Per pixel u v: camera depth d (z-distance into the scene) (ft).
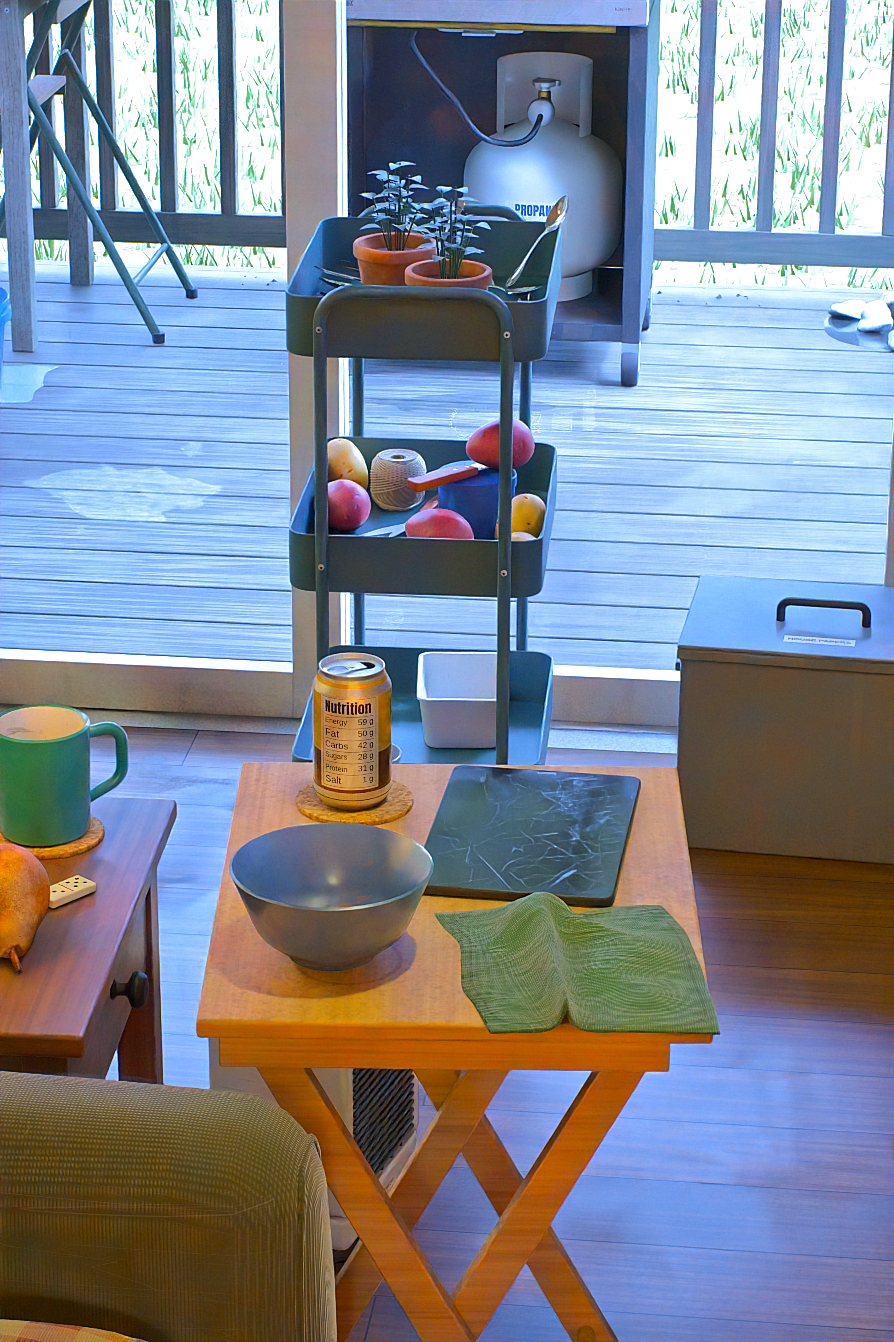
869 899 13.056
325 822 8.673
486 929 8.048
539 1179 8.000
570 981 7.761
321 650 12.643
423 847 8.480
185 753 14.430
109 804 9.262
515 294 13.035
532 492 13.738
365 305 12.161
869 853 13.349
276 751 14.457
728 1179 10.987
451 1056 7.720
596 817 8.661
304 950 7.753
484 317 12.141
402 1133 10.785
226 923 8.104
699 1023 7.612
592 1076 7.915
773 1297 10.302
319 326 12.149
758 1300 10.285
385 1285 10.355
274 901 7.679
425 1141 9.241
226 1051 7.721
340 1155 7.905
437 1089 9.249
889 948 12.642
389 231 13.368
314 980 7.815
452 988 7.782
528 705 14.046
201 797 13.975
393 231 13.366
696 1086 11.594
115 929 8.503
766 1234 10.657
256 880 7.983
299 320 12.210
